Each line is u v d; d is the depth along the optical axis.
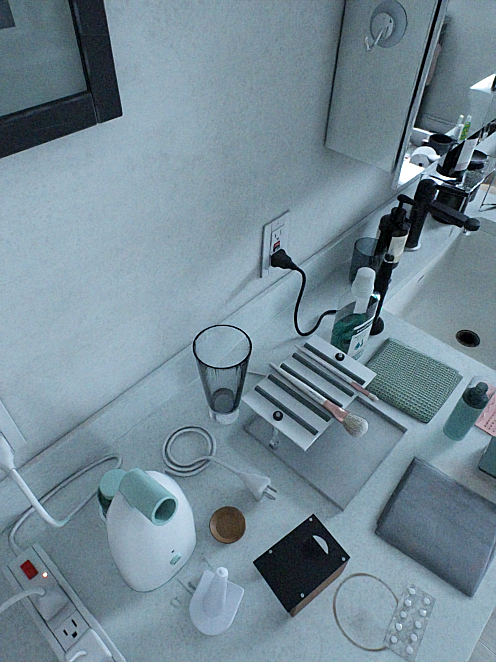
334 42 0.696
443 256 1.272
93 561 0.658
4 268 0.487
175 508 0.497
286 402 0.738
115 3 0.434
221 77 0.571
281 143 0.725
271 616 0.615
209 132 0.602
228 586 0.631
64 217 0.508
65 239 0.523
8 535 0.680
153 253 0.639
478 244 1.323
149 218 0.601
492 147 1.566
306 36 0.645
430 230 1.227
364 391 0.748
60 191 0.489
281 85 0.658
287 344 0.944
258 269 0.868
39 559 0.629
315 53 0.677
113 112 0.460
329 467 0.757
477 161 1.174
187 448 0.780
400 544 0.674
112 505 0.534
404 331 0.974
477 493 0.728
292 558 0.602
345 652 0.590
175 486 0.567
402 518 0.695
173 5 0.477
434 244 1.185
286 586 0.580
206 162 0.625
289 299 1.004
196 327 0.812
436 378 0.880
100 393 0.709
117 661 0.554
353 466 0.759
